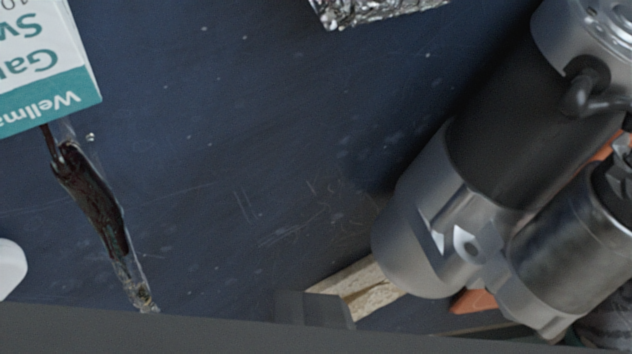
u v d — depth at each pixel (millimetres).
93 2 449
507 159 587
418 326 972
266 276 749
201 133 564
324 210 698
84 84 381
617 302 889
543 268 565
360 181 684
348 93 589
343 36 541
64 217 581
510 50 595
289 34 522
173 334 102
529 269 573
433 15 557
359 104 603
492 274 602
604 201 534
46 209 567
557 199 564
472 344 107
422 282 666
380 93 602
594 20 538
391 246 667
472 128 602
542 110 561
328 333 106
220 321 107
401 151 671
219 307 762
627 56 526
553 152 575
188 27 487
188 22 484
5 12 336
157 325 104
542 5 563
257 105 563
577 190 546
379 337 106
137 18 468
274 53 530
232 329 105
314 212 695
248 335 103
